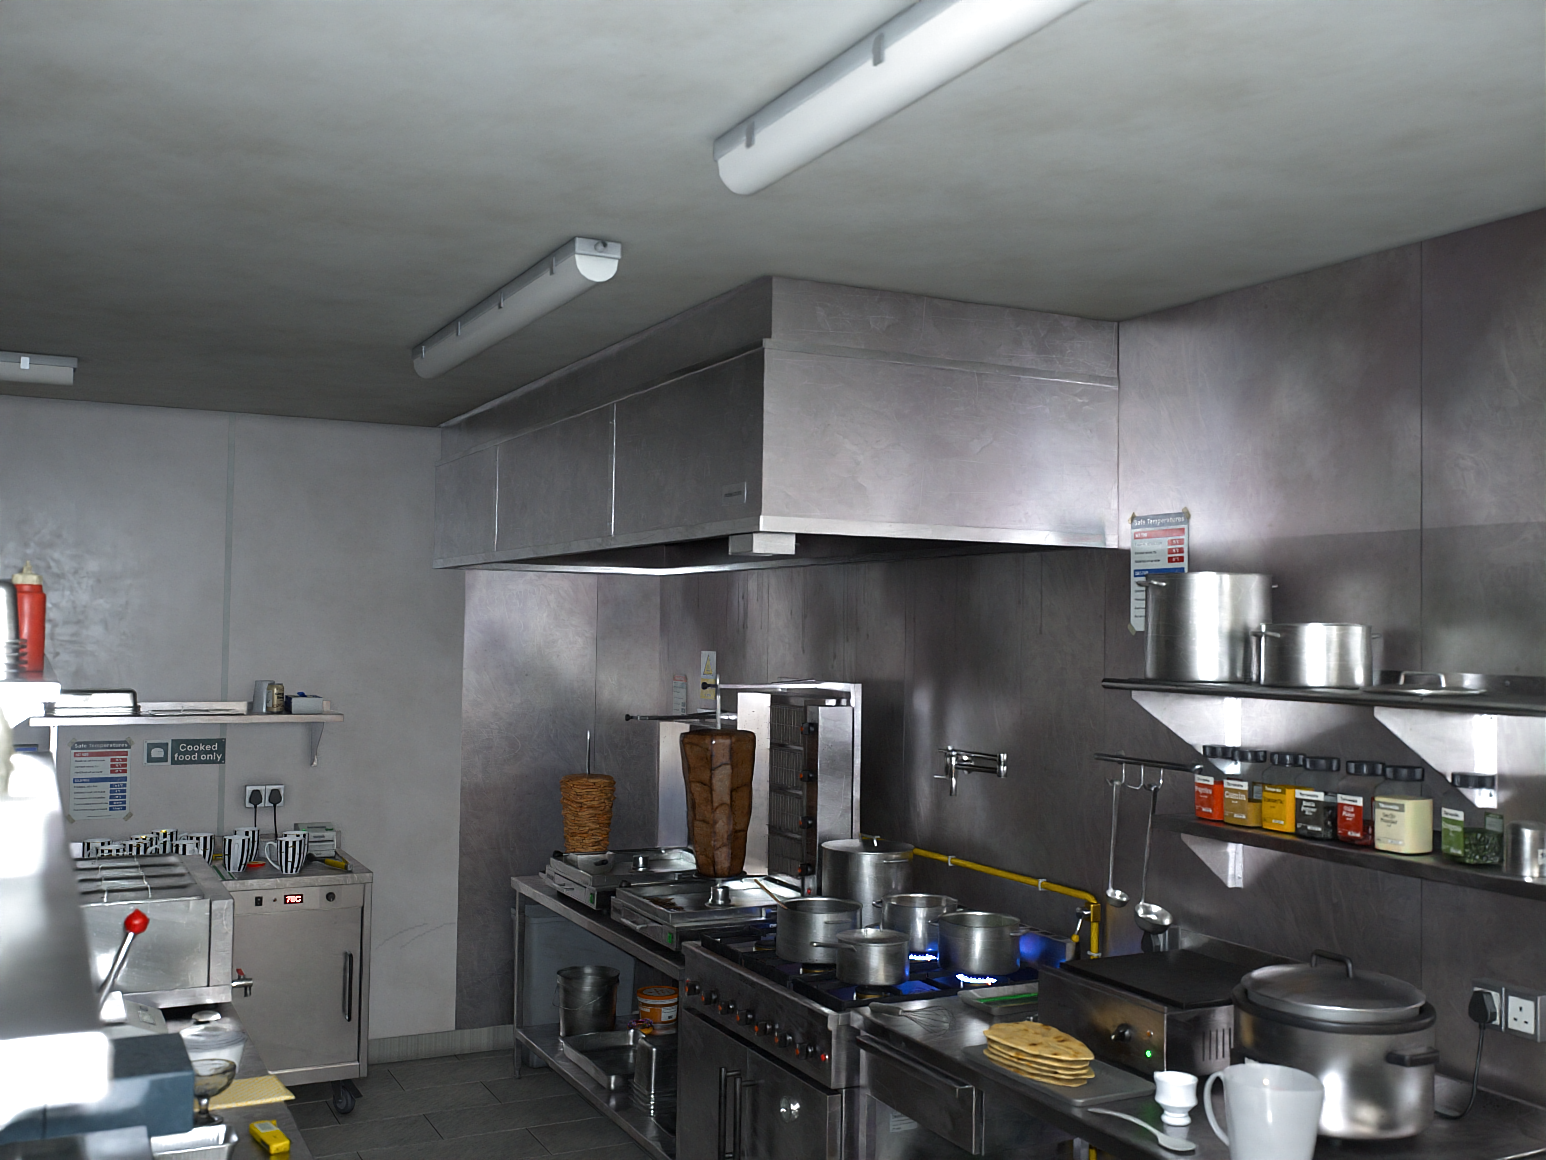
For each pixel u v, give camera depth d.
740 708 5.236
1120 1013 3.106
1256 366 3.478
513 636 6.401
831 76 2.140
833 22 2.013
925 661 4.718
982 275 3.433
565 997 5.789
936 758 4.645
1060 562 4.116
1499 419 2.898
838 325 3.541
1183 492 3.686
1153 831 3.746
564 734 6.494
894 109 2.096
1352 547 3.210
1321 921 3.255
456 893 6.262
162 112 2.414
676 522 3.884
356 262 3.404
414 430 6.230
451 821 6.260
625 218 3.000
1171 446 3.730
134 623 5.724
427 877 6.208
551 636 6.478
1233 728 3.507
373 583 6.138
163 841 5.521
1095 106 2.318
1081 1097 2.933
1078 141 2.485
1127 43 2.069
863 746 5.050
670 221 3.017
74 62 2.202
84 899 3.436
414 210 2.966
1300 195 2.770
